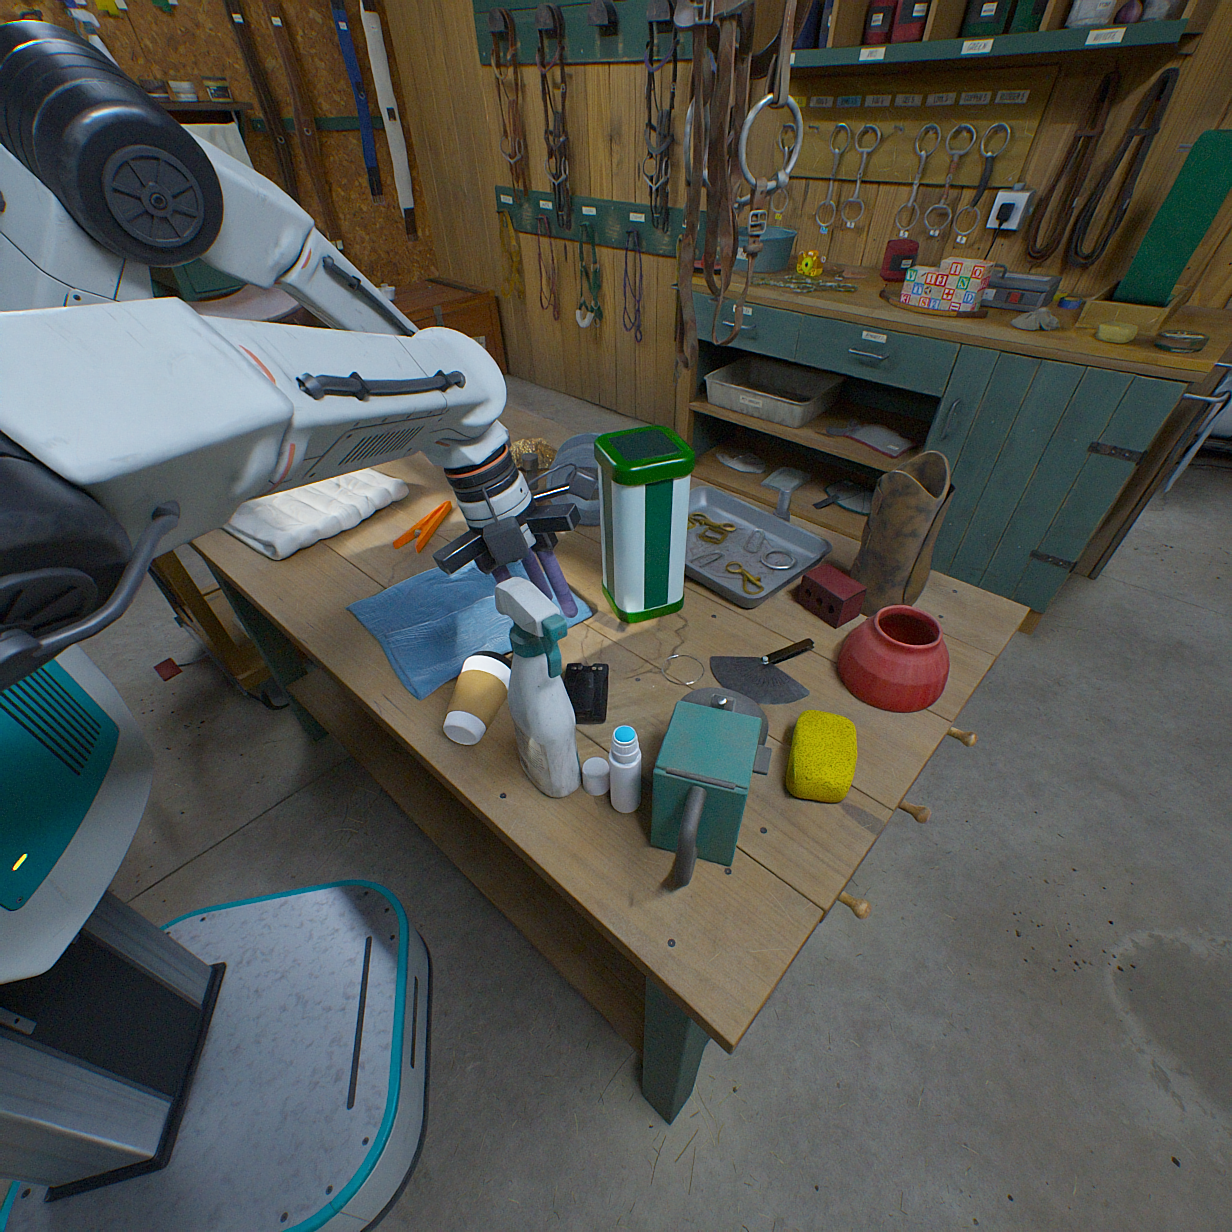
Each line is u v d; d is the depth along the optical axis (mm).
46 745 519
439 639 836
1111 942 1317
